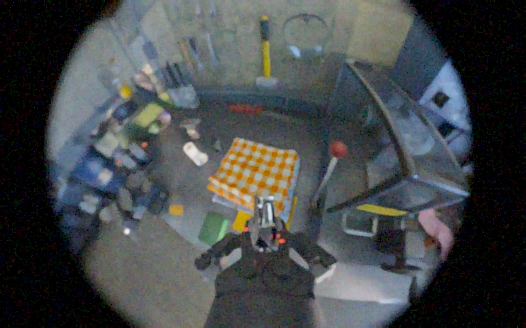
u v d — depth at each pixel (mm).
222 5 261
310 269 76
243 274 63
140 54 532
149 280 650
